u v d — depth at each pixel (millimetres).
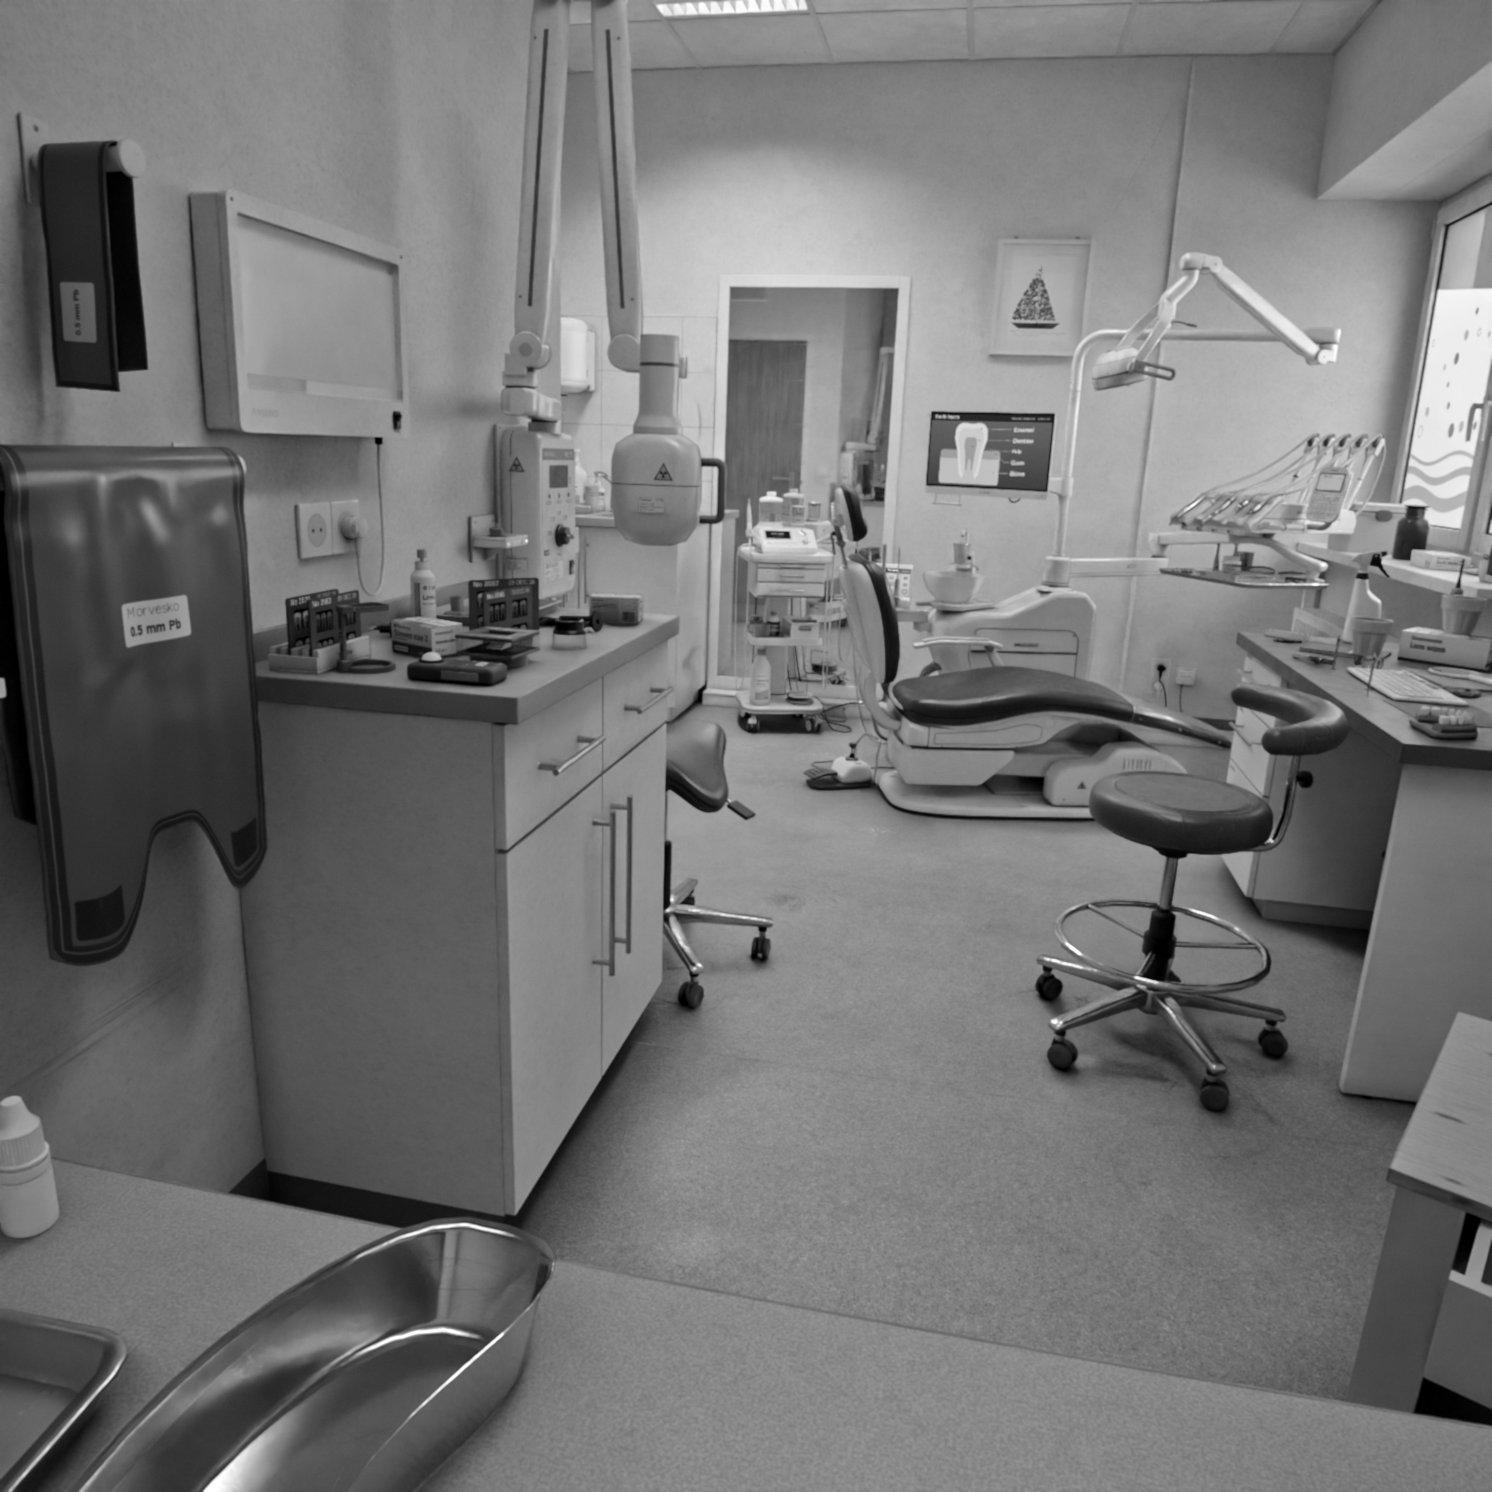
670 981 2587
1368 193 4305
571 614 2142
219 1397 345
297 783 1534
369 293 1713
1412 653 2895
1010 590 5091
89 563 1144
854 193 4820
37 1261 425
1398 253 4435
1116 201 4610
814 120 4782
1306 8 3900
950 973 2680
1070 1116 2104
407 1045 1602
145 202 1302
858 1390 383
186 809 1322
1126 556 4947
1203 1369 1512
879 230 4835
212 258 1382
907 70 4656
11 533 1050
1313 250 4498
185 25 1334
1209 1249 1751
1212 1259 1729
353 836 1535
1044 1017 2481
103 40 1214
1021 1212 1827
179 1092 1507
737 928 2890
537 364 1977
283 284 1502
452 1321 402
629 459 1871
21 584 1068
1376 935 2110
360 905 1560
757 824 3706
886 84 4686
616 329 1942
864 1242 1745
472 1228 408
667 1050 2288
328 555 1739
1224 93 4429
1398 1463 359
